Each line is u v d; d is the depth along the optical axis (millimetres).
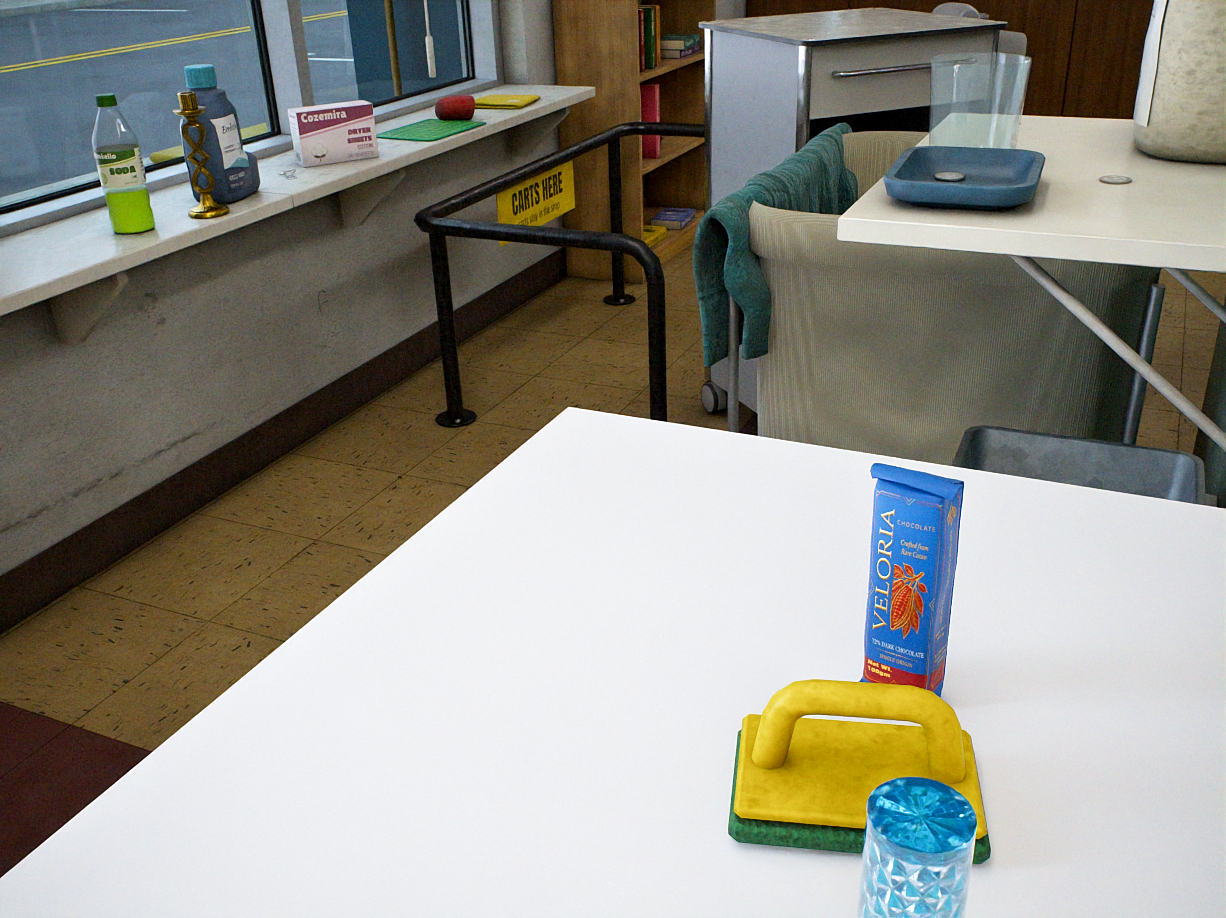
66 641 1998
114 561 2232
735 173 2410
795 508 707
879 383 1494
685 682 556
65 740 1759
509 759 511
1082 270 1322
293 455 2639
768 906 432
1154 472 1245
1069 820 466
